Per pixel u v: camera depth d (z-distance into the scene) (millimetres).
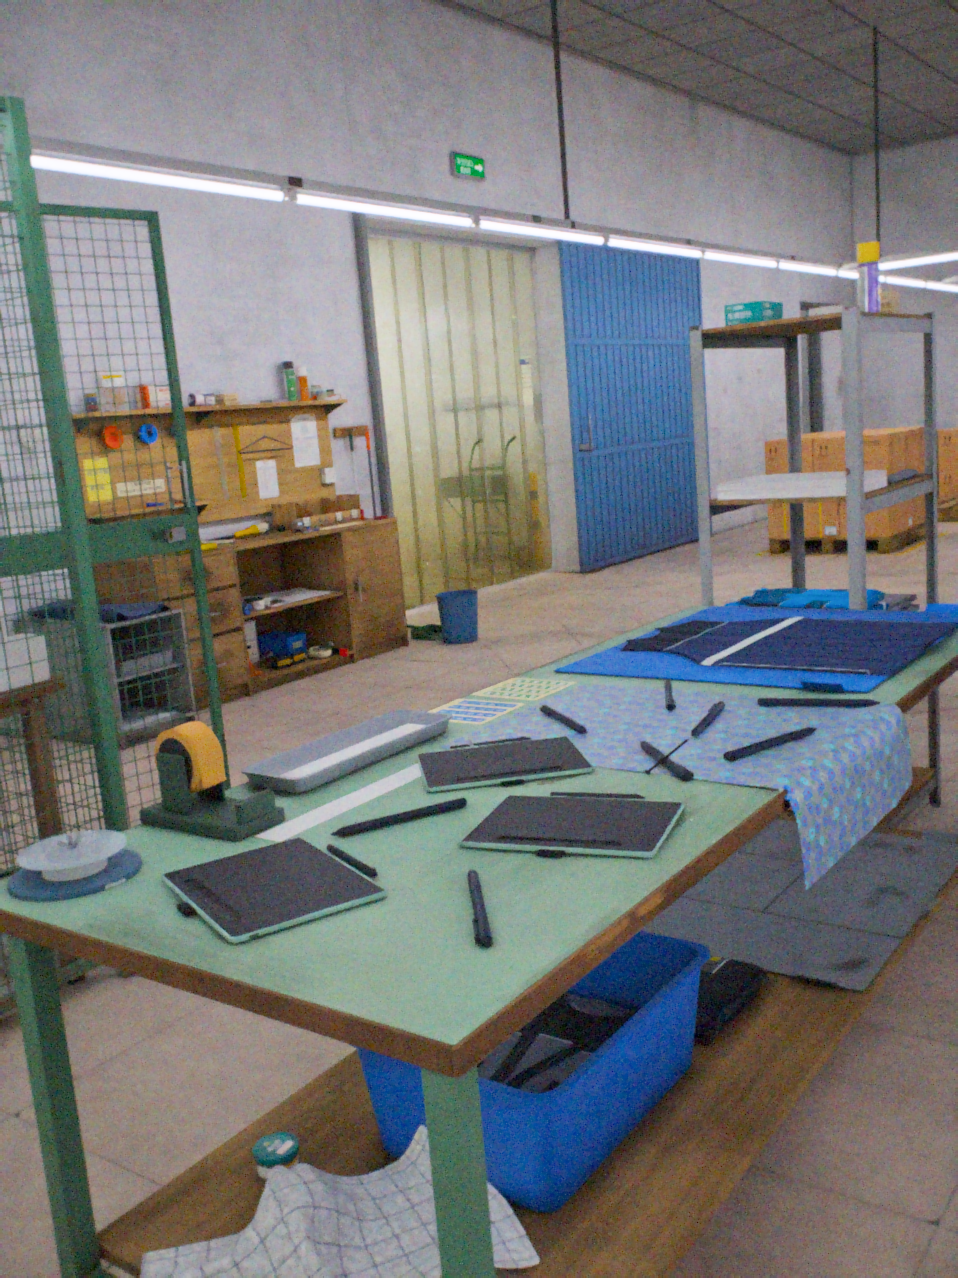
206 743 1740
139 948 1344
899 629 2688
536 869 1478
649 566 9804
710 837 1537
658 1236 1599
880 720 2020
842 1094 2263
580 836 1553
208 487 6458
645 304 10304
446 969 1229
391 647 7089
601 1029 1951
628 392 10143
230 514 6593
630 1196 1684
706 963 2287
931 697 3708
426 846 1590
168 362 3906
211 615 5853
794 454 3809
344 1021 1153
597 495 9795
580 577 9498
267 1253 1587
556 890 1408
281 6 6804
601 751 1959
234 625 6035
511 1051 1906
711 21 8823
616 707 2237
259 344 6770
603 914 1331
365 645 6853
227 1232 1680
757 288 12354
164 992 2914
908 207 14135
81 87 5771
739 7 8562
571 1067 1843
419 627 7456
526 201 8875
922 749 4335
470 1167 1169
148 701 5769
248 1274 1576
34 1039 1580
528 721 2187
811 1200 1976
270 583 6899
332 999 1186
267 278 6799
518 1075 1834
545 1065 1855
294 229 6956
